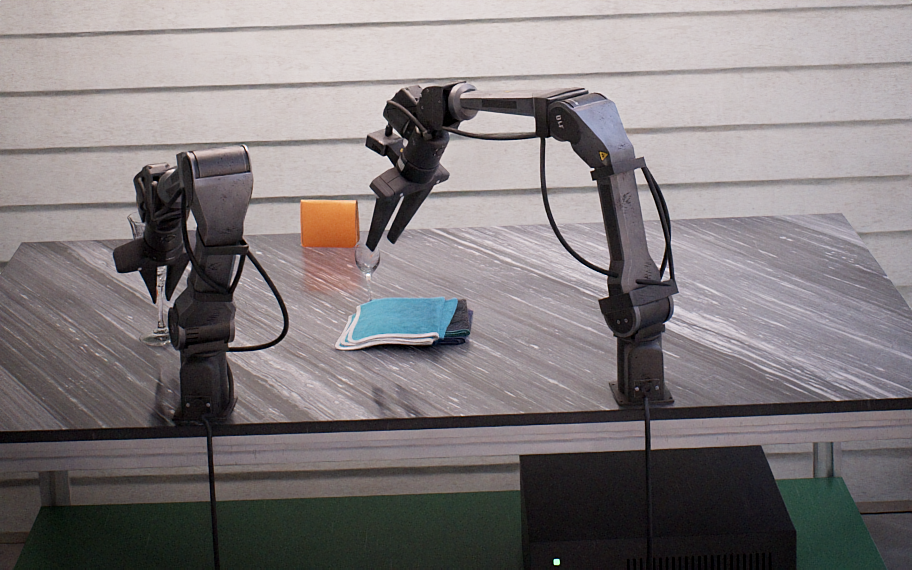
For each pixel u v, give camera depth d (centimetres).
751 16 423.5
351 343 330.4
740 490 351.1
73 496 437.6
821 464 400.3
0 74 422.6
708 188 429.1
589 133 303.0
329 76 423.3
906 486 439.3
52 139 424.7
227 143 426.3
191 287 296.6
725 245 379.7
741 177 427.8
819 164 427.8
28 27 420.9
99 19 420.9
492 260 375.2
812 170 427.9
